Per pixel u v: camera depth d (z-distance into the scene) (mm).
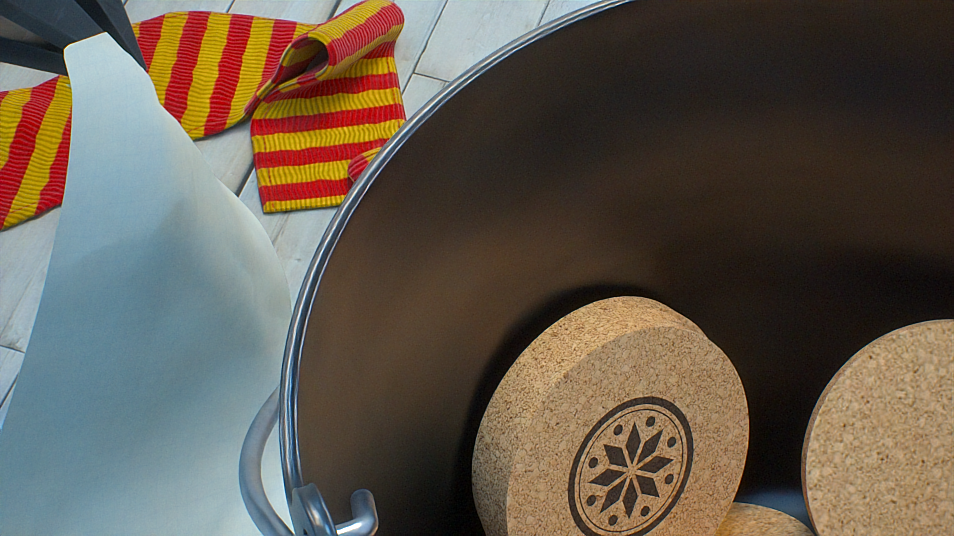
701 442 779
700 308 804
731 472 791
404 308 702
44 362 731
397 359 706
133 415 785
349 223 655
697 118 751
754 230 786
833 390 774
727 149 762
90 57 691
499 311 751
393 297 694
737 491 864
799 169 771
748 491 864
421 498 749
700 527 791
